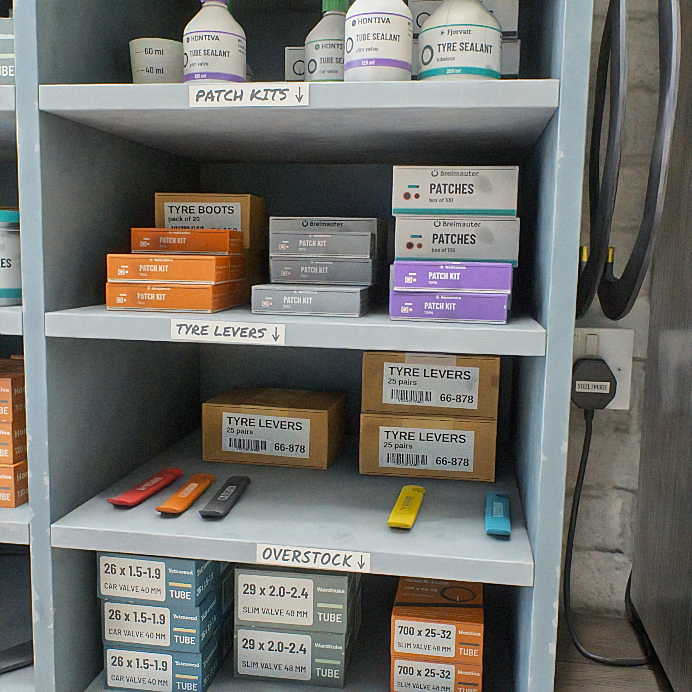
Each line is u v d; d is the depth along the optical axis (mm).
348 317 593
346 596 668
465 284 561
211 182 905
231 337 561
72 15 605
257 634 685
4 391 627
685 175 719
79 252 631
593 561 907
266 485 714
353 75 542
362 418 748
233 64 593
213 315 587
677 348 722
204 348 931
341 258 645
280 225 712
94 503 654
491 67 559
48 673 619
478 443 736
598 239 565
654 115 837
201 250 652
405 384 742
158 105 550
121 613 660
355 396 910
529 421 636
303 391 856
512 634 724
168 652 658
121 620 661
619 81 510
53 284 593
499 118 557
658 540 762
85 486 657
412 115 552
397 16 532
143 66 656
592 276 588
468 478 741
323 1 615
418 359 737
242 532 595
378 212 880
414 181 629
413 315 571
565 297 523
